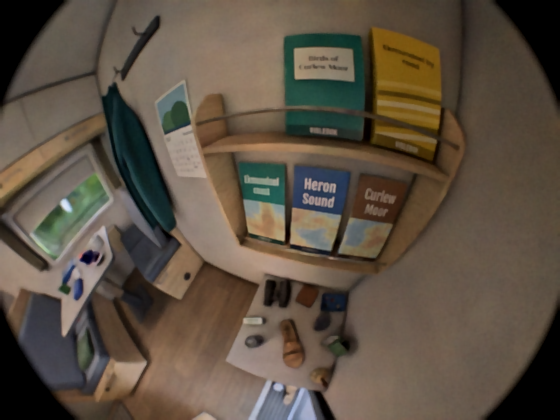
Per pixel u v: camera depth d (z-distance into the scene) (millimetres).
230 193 327
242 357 372
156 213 465
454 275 81
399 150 145
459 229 95
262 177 309
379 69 95
